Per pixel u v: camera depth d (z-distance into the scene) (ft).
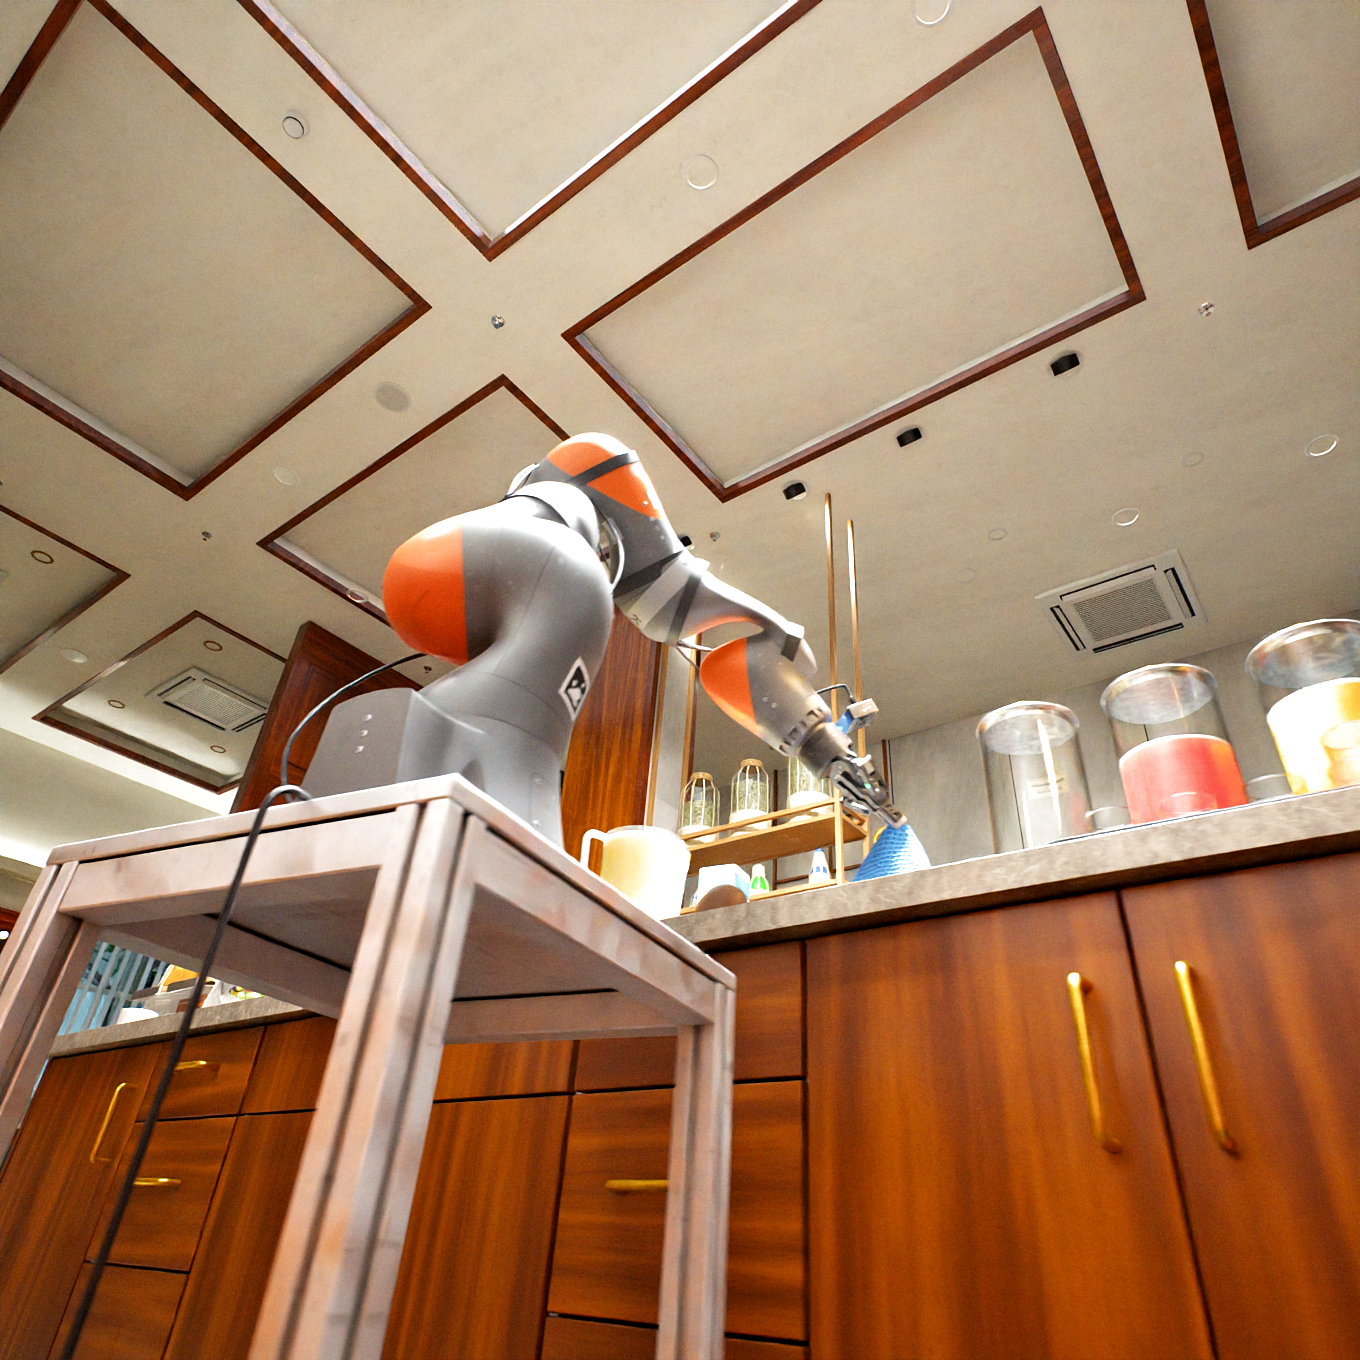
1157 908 2.835
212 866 1.934
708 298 13.912
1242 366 13.754
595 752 16.693
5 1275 6.105
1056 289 13.440
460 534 2.990
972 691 21.716
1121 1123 2.619
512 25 10.970
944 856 21.279
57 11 10.633
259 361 15.418
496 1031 2.971
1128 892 2.910
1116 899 2.926
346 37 11.186
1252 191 12.084
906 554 17.771
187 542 18.767
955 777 22.114
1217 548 17.102
